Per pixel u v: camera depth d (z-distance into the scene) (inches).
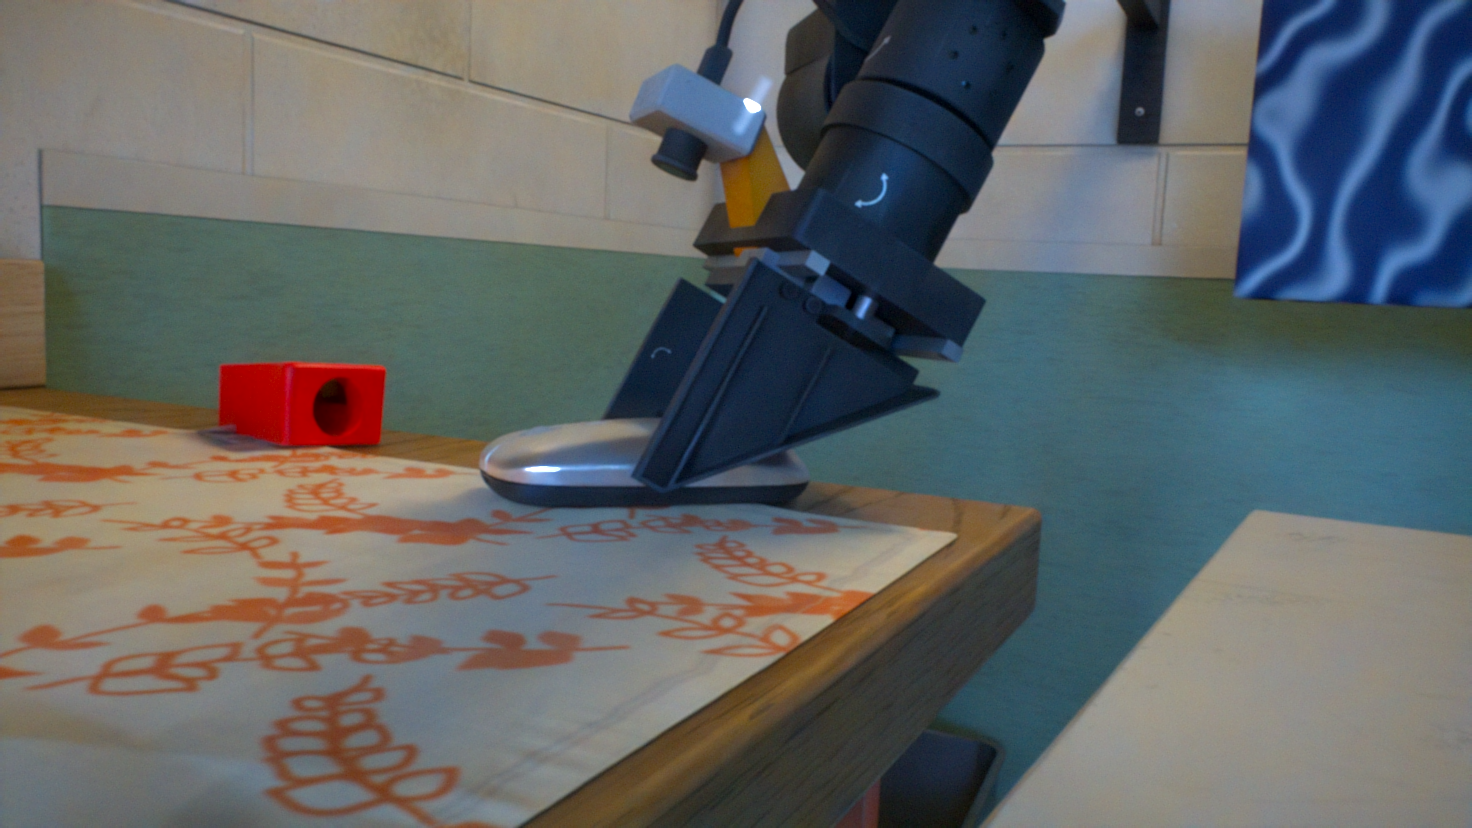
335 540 12.99
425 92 37.33
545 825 6.60
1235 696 6.13
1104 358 48.67
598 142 46.40
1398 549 10.12
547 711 8.23
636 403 17.41
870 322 16.30
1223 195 46.34
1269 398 46.18
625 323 49.35
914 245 16.20
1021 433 50.35
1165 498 48.11
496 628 10.07
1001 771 51.91
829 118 16.77
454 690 8.55
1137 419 48.32
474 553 12.69
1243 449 46.73
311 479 16.54
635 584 11.73
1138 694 6.09
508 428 42.73
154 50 28.67
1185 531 47.89
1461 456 43.62
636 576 12.04
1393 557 9.78
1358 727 5.76
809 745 9.34
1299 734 5.63
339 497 15.37
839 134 16.49
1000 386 50.57
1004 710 51.63
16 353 25.55
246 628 9.76
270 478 16.47
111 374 28.36
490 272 41.00
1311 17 33.50
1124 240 48.02
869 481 53.40
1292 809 4.78
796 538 14.19
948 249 51.01
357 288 35.38
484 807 6.72
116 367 28.47
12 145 25.79
